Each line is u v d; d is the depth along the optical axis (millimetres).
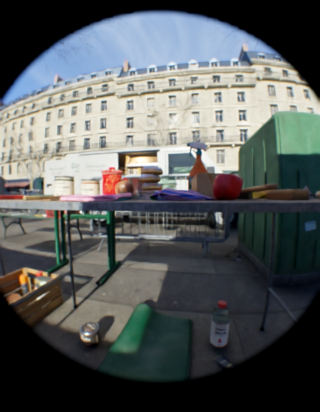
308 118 1160
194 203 322
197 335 807
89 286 1309
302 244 1176
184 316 969
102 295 1190
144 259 1935
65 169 4288
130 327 787
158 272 1599
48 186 4400
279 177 1219
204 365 607
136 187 774
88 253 2111
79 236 3001
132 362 612
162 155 3695
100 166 3915
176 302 1119
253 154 1729
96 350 689
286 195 402
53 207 381
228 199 417
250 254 1807
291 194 387
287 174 1206
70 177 852
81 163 4012
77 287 1280
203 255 2048
